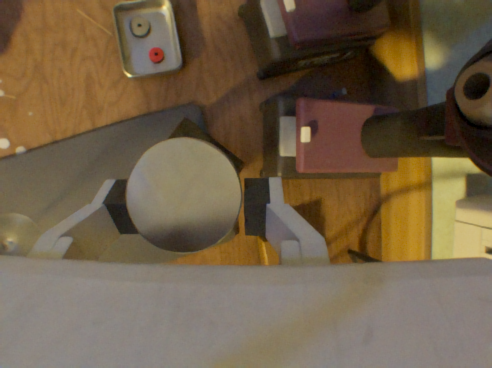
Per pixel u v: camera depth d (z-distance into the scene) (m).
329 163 0.220
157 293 0.058
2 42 0.209
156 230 0.087
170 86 0.251
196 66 0.254
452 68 0.215
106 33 0.230
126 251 0.256
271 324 0.053
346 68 0.293
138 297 0.057
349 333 0.050
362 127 0.210
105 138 0.239
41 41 0.217
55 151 0.229
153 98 0.249
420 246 0.268
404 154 0.184
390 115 0.190
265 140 0.263
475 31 0.190
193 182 0.088
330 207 0.309
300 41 0.203
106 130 0.238
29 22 0.213
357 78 0.298
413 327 0.050
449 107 0.103
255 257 0.294
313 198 0.302
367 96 0.304
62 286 0.059
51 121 0.228
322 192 0.304
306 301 0.056
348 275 0.061
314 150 0.215
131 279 0.061
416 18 0.230
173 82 0.251
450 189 0.239
